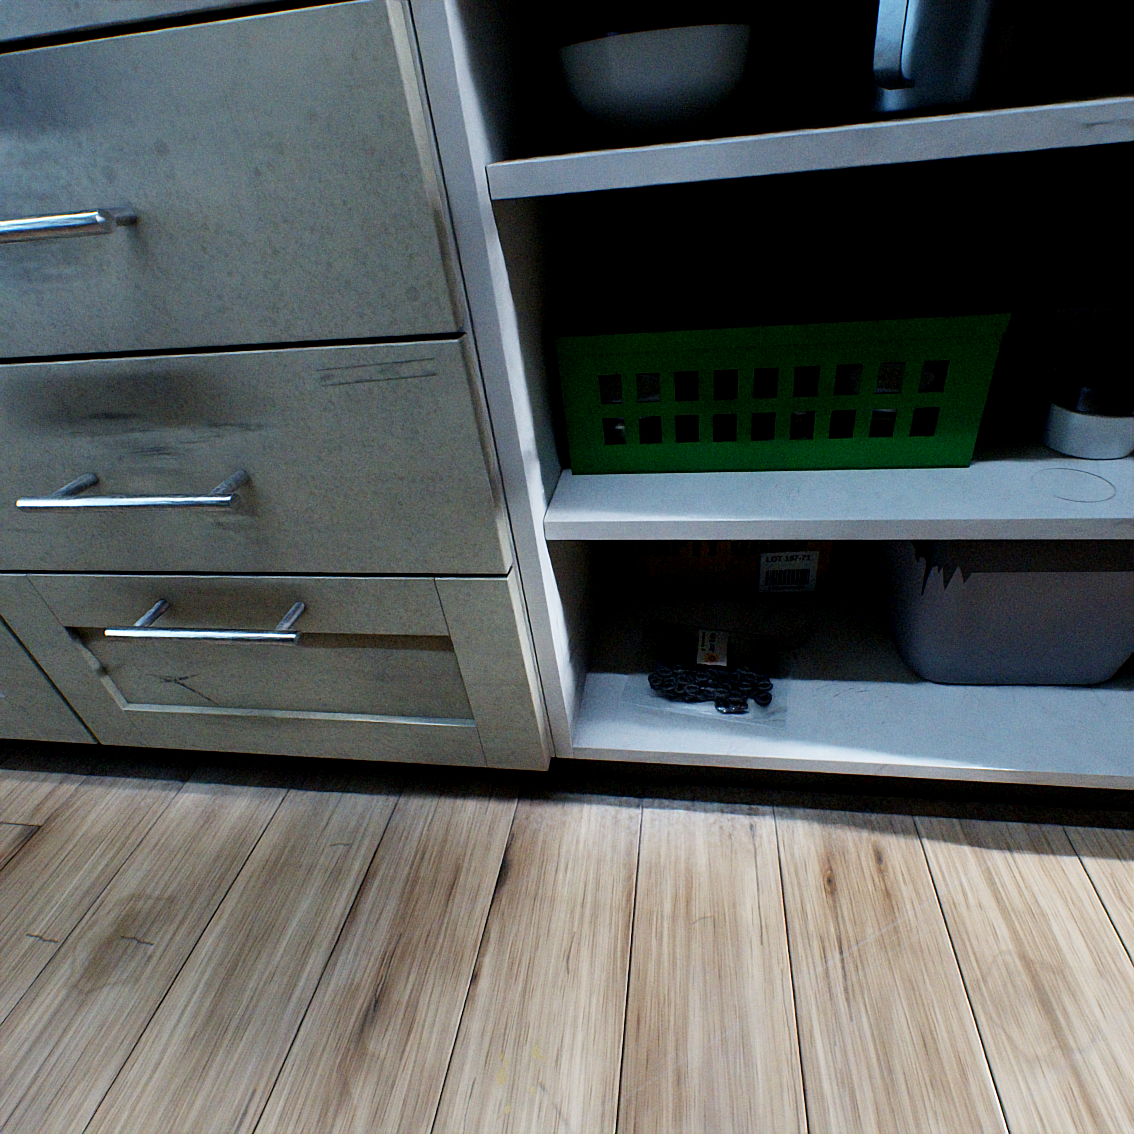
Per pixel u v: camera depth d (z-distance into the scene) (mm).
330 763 761
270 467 450
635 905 592
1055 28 688
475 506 445
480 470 428
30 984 583
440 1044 515
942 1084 466
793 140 336
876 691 627
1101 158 702
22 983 584
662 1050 498
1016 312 655
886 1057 482
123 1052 530
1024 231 617
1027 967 522
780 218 823
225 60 317
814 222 820
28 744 832
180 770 773
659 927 574
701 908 584
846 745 578
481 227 361
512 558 490
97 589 546
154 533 500
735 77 402
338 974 565
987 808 639
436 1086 492
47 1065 528
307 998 552
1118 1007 494
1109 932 538
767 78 553
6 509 508
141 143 343
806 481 505
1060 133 319
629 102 394
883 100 391
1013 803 639
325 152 334
